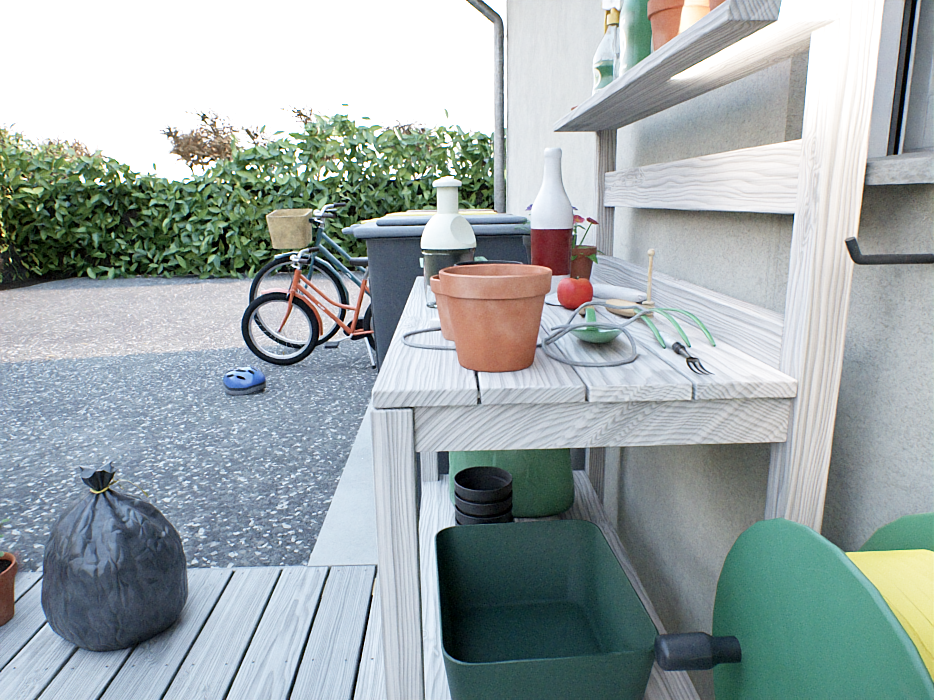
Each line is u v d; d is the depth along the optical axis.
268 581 1.776
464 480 1.323
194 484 2.411
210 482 2.427
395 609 0.712
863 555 0.503
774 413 0.685
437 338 0.893
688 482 1.243
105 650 1.477
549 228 1.184
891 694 0.382
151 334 5.228
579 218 1.298
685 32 0.684
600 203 1.554
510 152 4.545
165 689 1.387
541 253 1.202
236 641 1.532
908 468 0.637
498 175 4.769
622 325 0.867
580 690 0.839
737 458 1.026
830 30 0.595
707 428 0.687
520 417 0.677
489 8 4.503
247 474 2.495
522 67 3.733
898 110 0.826
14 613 1.644
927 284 0.606
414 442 0.681
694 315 0.874
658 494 1.427
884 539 0.582
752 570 0.562
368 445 2.763
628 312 0.986
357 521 2.106
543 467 1.464
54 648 1.511
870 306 0.691
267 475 2.483
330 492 2.330
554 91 2.663
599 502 1.575
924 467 0.615
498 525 1.159
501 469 1.324
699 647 0.583
